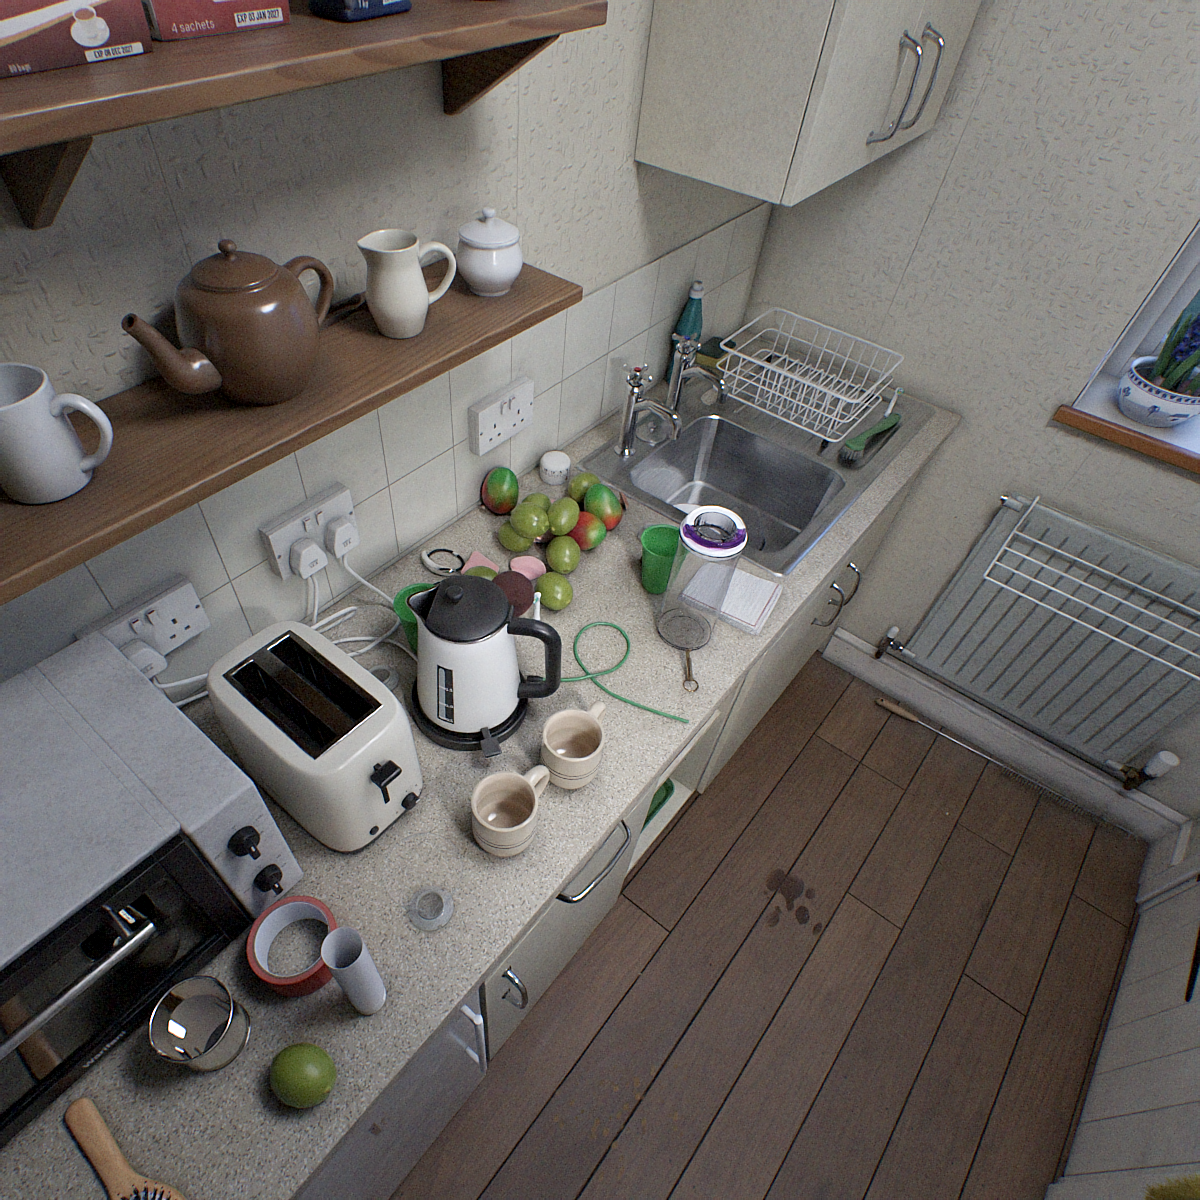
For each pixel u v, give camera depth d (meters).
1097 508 1.613
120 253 0.702
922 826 1.996
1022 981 1.740
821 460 1.540
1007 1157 1.510
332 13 0.633
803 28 0.968
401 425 1.120
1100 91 1.243
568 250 1.217
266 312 0.682
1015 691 1.947
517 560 1.289
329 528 1.065
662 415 1.402
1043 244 1.411
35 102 0.455
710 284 1.659
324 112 0.782
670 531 1.230
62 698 0.767
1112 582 1.635
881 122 1.202
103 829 0.675
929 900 1.861
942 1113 1.557
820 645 2.376
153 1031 0.729
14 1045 0.576
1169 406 1.432
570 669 1.152
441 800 0.995
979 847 1.962
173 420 0.739
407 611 1.131
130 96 0.481
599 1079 1.573
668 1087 1.568
